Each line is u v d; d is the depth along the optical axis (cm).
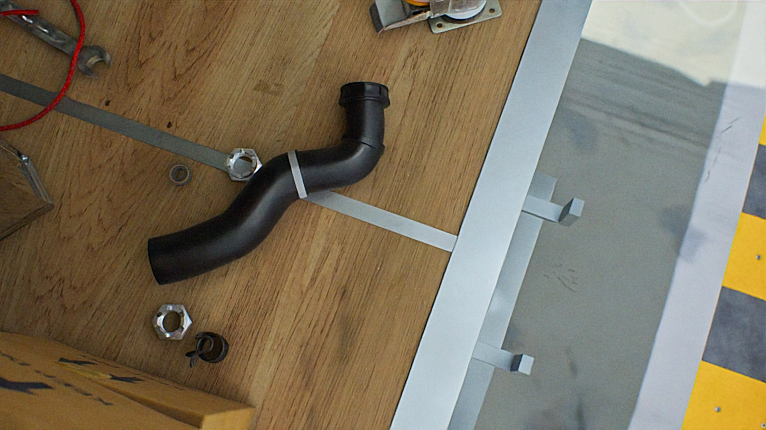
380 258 98.6
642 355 175.4
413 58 104.8
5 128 102.8
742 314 176.6
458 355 95.3
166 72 105.0
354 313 97.0
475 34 105.5
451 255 98.2
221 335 96.7
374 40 105.5
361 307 97.2
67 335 97.1
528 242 132.2
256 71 104.8
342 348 96.1
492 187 100.2
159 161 102.1
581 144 187.1
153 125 103.3
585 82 190.8
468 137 102.1
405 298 97.4
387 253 98.7
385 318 96.8
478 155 101.5
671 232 181.8
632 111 188.8
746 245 180.3
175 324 97.1
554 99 102.8
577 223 182.7
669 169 185.3
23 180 96.9
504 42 105.1
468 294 97.0
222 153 102.1
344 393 94.8
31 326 97.4
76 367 74.3
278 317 97.1
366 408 94.4
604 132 187.7
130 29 106.6
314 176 95.3
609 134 187.6
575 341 176.4
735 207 182.9
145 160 102.2
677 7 195.0
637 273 179.7
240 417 86.4
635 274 179.7
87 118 103.6
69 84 103.7
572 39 104.7
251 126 103.0
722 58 191.7
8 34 106.9
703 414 171.7
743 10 194.6
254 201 93.8
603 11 195.1
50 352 80.5
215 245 92.9
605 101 189.6
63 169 102.1
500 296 130.2
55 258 99.4
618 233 182.0
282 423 94.2
